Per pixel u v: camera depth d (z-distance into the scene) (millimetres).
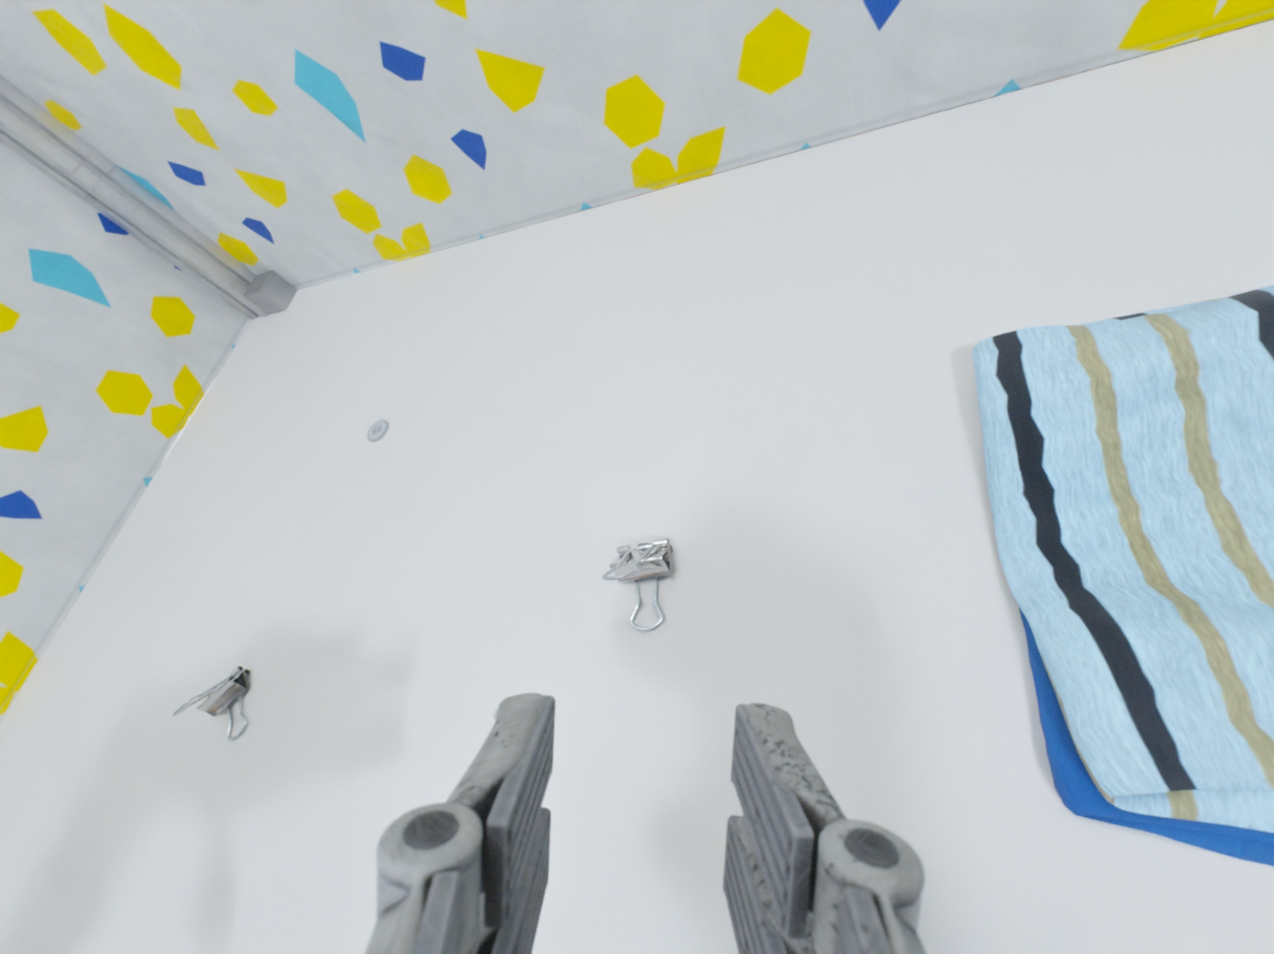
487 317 511
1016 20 334
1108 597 208
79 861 409
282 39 437
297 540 477
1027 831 202
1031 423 237
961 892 202
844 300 347
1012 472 241
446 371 499
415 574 397
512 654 332
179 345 683
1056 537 231
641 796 264
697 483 331
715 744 261
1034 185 326
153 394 660
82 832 423
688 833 249
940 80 370
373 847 312
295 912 314
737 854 129
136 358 646
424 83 446
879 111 395
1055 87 353
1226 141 289
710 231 432
